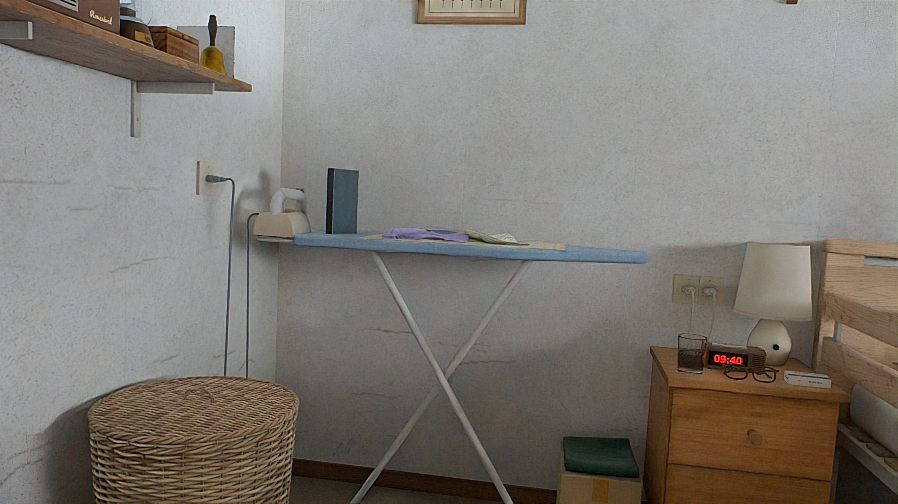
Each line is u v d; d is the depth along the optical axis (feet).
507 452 7.029
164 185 5.181
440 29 6.805
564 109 6.651
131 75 4.484
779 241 6.396
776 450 5.332
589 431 6.860
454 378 7.067
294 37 7.082
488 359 6.987
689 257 6.553
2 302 3.756
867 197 6.231
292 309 7.329
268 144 6.900
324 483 7.289
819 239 6.332
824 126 6.248
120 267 4.732
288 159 7.201
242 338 6.609
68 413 4.319
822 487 5.292
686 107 6.449
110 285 4.640
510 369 6.954
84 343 4.423
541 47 6.643
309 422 7.399
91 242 4.427
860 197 6.242
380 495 7.067
